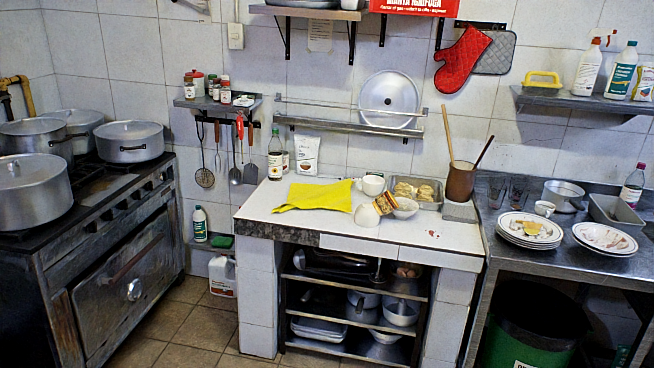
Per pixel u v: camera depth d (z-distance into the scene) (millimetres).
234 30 2071
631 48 1706
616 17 1776
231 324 2438
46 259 1660
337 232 1792
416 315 2034
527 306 2205
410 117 2067
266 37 2091
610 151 1990
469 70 1928
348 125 2099
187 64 2228
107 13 2203
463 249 1726
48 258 1669
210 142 2386
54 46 2338
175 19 2146
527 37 1869
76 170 2085
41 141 1877
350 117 2170
